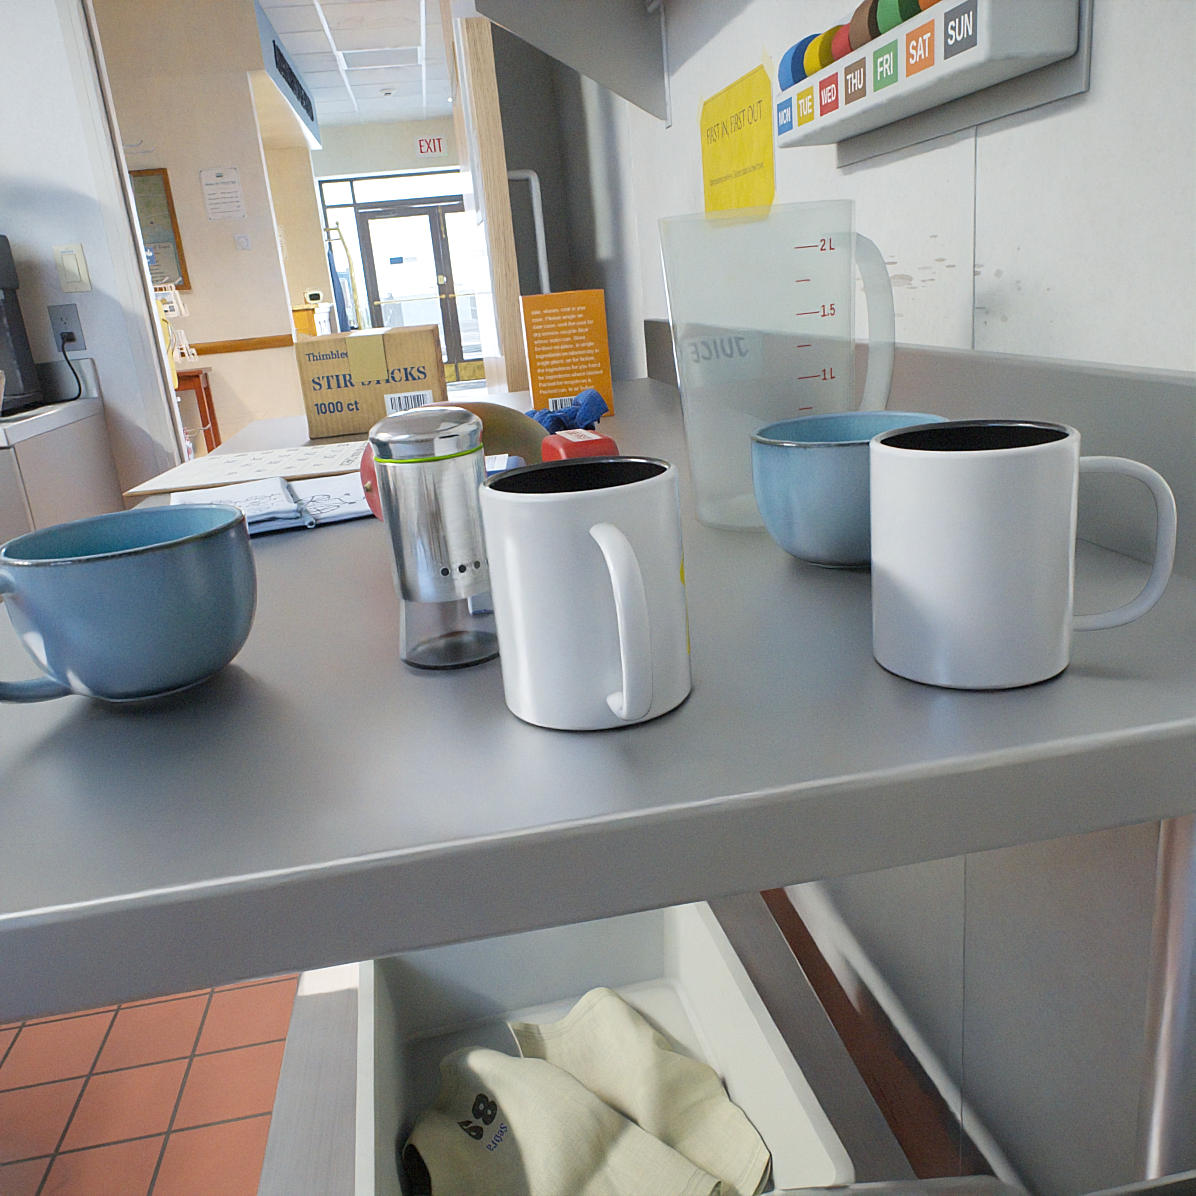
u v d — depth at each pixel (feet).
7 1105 4.921
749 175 3.934
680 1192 2.910
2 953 1.056
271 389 20.238
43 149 8.198
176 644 1.544
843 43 2.566
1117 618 1.413
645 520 1.290
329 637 1.834
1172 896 1.519
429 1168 2.949
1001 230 2.292
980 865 2.811
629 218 6.297
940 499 1.299
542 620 1.312
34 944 1.059
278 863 1.102
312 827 1.171
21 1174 4.509
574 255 8.786
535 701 1.361
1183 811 1.251
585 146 7.508
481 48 5.817
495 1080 3.265
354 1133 3.474
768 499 1.923
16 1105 4.915
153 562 1.494
